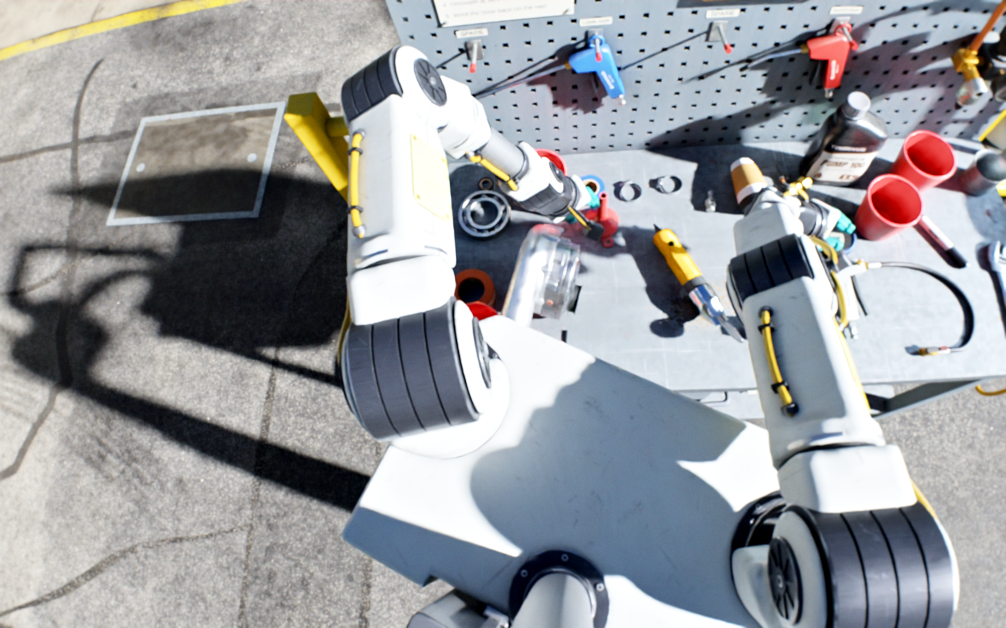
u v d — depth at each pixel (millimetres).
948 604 297
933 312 970
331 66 2556
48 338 2252
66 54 2947
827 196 1081
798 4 806
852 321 974
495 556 489
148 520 1908
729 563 460
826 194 1083
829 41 843
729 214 1096
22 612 1837
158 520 1904
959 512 1560
